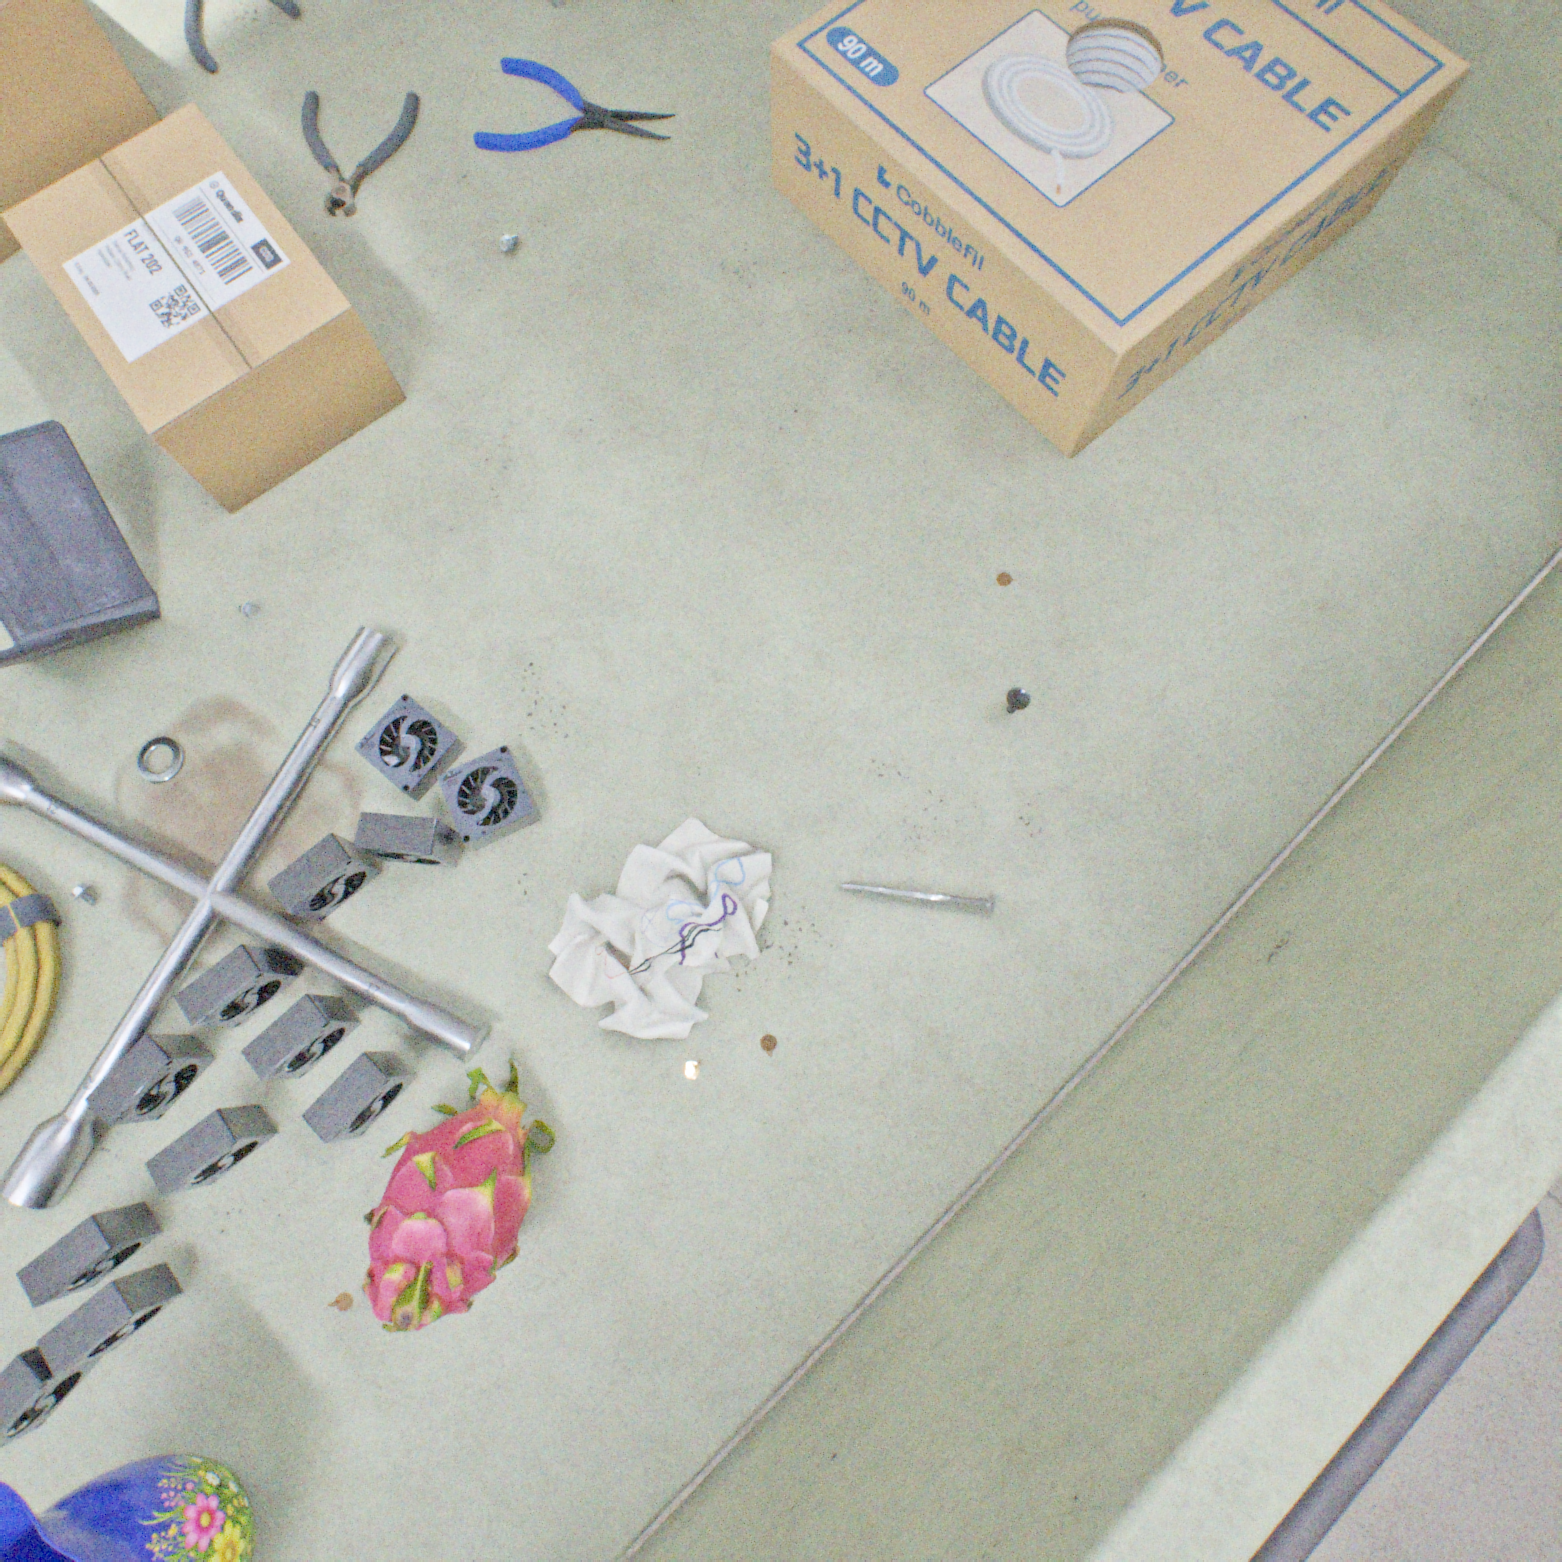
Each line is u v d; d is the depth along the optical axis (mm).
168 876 567
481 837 568
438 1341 519
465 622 625
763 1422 487
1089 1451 246
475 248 700
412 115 726
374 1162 543
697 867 560
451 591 631
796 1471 396
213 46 759
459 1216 462
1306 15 596
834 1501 344
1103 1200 370
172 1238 536
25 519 603
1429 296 663
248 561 642
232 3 769
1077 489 634
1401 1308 223
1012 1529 245
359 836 544
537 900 578
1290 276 666
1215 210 561
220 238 599
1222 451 638
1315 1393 220
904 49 600
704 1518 440
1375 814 485
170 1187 500
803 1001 558
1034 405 630
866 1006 556
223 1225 537
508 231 703
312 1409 512
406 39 754
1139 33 609
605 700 608
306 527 647
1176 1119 376
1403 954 331
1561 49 609
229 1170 544
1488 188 684
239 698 617
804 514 636
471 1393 512
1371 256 673
